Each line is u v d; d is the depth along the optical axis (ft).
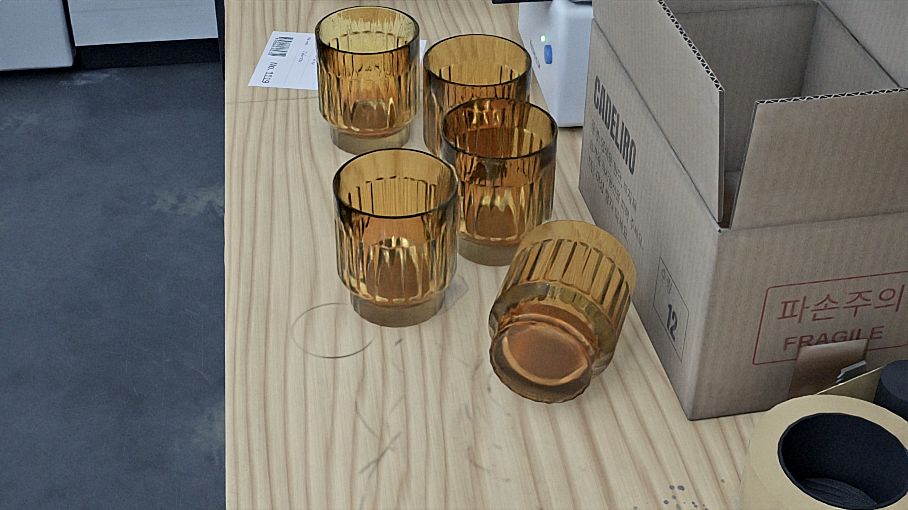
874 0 2.986
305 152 3.600
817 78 3.302
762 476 2.411
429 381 2.874
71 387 7.061
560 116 3.645
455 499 2.601
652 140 2.807
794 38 3.303
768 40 3.292
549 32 3.623
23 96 9.494
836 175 2.441
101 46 9.711
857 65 3.084
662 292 2.853
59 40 9.416
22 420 6.856
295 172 3.521
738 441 2.736
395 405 2.813
